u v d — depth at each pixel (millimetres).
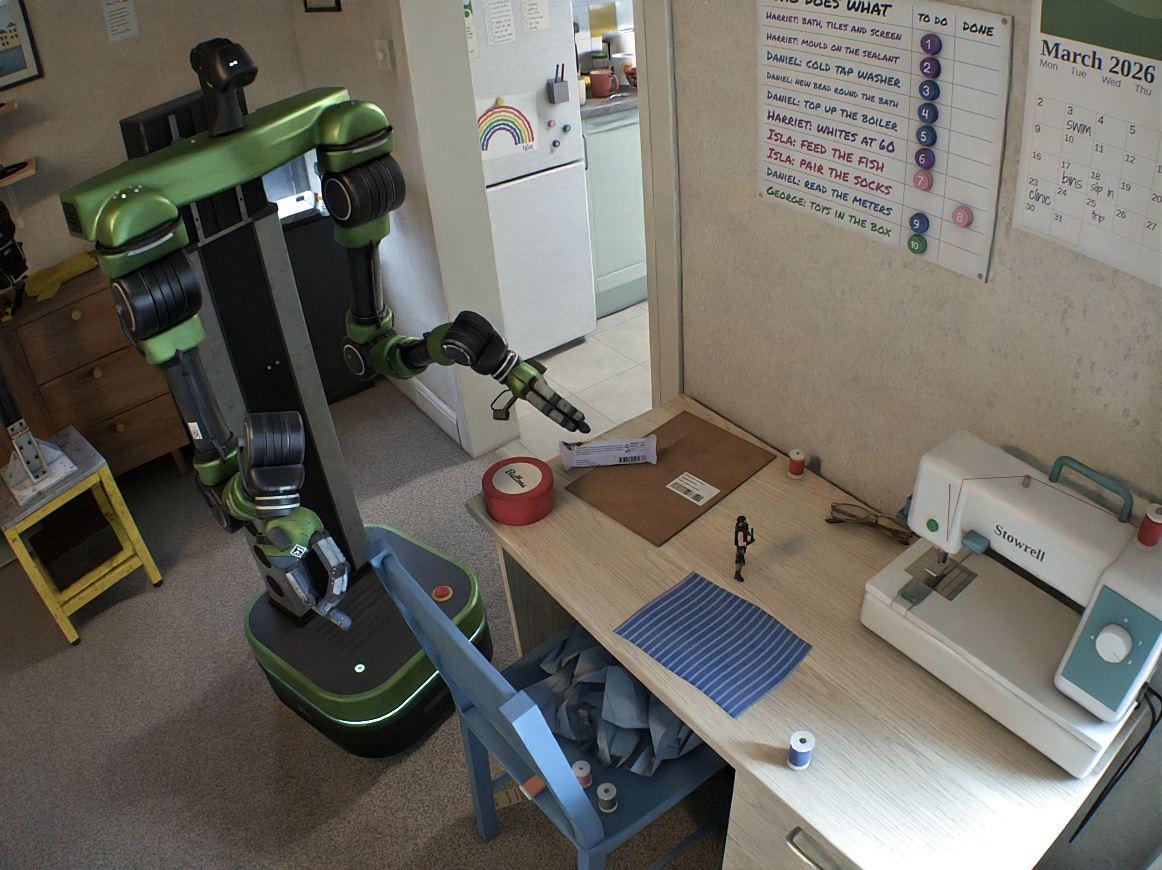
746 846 1054
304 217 2650
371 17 2090
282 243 1481
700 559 1209
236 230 1385
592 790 1210
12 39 2041
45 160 2294
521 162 2730
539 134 2721
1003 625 935
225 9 2451
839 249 1139
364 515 2507
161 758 1765
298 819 1637
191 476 2741
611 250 3249
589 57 3427
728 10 1107
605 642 1107
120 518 2112
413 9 1917
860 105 990
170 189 1130
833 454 1321
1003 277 927
